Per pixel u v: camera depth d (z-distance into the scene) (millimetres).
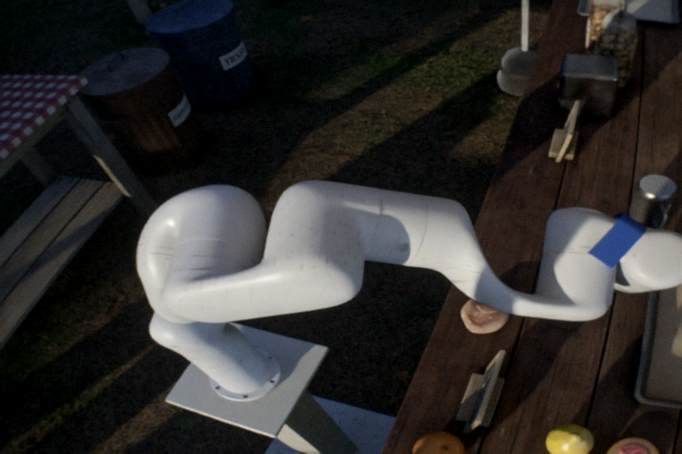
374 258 572
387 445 902
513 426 894
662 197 1046
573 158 1282
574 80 1274
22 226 2338
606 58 1291
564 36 1631
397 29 3449
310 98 3059
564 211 612
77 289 2370
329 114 2937
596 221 591
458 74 3029
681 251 570
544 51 1587
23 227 2333
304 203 541
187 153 2765
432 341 1023
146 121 2500
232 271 569
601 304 581
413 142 2702
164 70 2388
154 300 720
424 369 988
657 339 953
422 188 2496
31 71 3807
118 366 2082
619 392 905
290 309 548
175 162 2766
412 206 560
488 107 2810
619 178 1223
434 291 2134
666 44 1552
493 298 575
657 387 893
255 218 620
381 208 551
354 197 552
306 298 523
